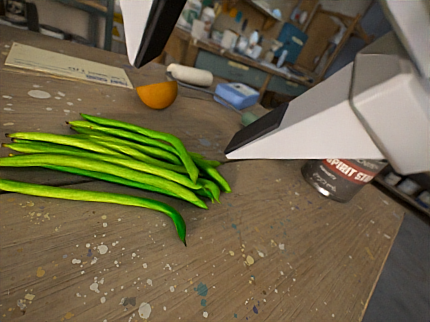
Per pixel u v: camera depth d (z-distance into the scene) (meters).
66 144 0.146
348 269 0.171
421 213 2.970
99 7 1.104
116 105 0.238
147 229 0.130
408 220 2.586
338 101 0.053
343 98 0.052
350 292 0.153
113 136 0.178
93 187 0.139
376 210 0.288
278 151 0.075
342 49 3.550
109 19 1.157
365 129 0.054
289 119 0.069
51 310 0.085
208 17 1.574
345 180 0.244
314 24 2.716
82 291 0.093
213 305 0.109
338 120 0.055
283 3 2.229
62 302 0.088
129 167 0.148
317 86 0.071
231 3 1.855
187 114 0.298
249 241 0.154
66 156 0.133
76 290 0.093
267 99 3.066
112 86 0.277
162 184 0.148
